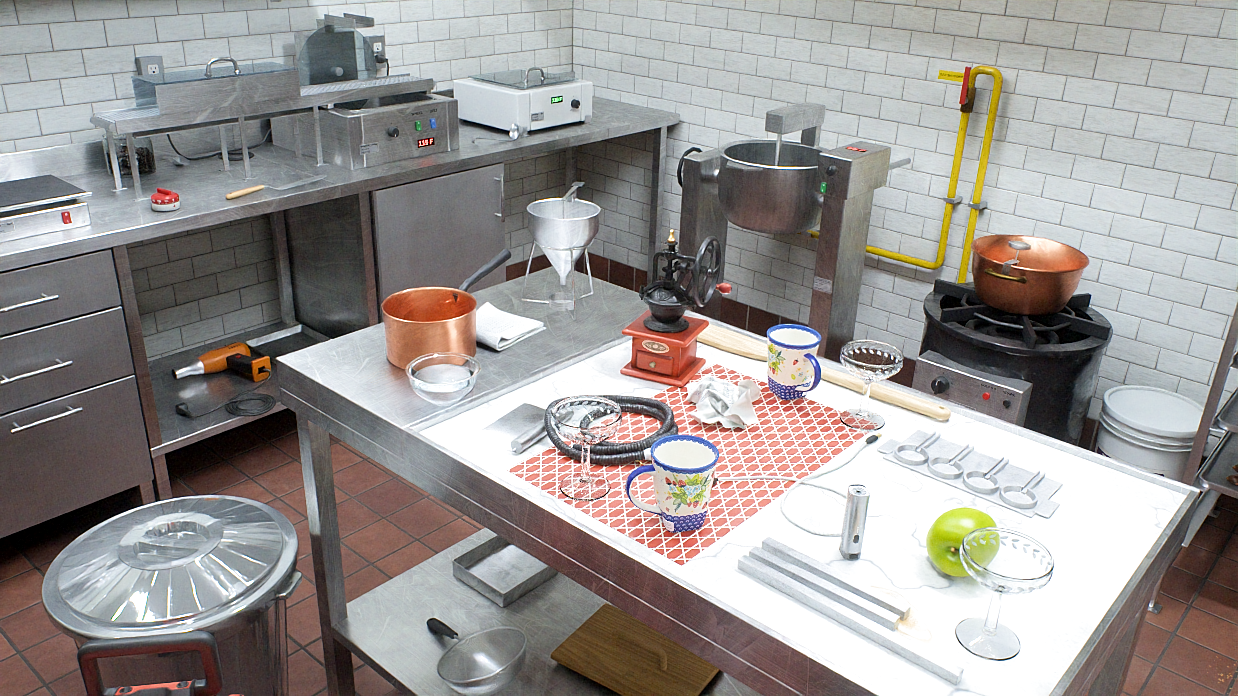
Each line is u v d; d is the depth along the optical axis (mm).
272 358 3326
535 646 2100
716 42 3944
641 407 1759
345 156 3142
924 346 3090
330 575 2089
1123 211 3127
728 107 3996
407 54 3811
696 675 1999
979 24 3253
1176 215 3030
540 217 2038
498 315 2088
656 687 1965
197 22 3180
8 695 2299
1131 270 3163
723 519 1477
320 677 2384
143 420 2796
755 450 1664
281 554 2013
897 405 1824
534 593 2257
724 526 1461
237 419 3007
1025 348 2803
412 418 1702
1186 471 2557
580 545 1437
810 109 3437
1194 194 2981
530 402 1795
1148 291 3149
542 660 2062
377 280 3254
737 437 1702
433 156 3341
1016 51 3199
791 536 1446
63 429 2601
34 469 2575
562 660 2027
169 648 1392
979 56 3282
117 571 1887
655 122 4024
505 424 1716
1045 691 1178
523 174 4463
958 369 2898
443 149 3392
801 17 3669
